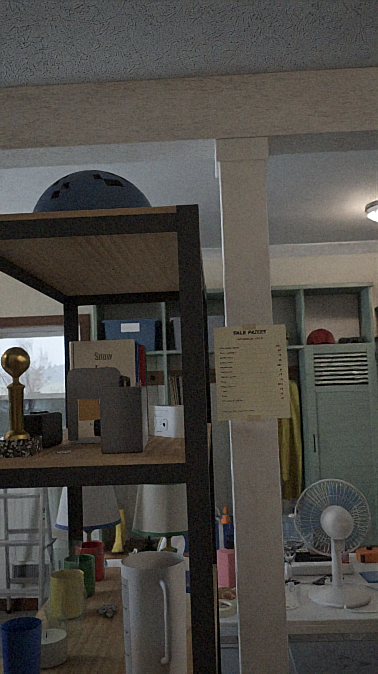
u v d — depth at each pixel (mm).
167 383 4052
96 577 1766
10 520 4354
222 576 2336
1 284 4488
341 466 3947
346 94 1923
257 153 1924
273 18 1653
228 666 2448
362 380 3984
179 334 4106
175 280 1770
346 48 1815
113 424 1121
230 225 1922
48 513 4173
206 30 1697
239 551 1845
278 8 1609
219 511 4151
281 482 4267
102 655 1279
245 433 1871
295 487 4232
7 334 4604
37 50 1765
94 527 2109
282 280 4403
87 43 1739
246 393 1878
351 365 4308
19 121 1961
